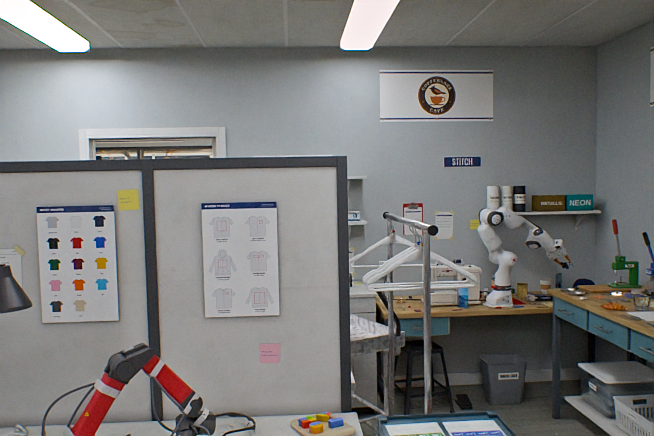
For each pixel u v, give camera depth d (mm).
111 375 1646
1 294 1629
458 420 1844
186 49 4376
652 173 3913
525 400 4307
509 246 4632
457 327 4645
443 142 4547
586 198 4464
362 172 4520
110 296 2149
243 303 2183
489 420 1838
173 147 7778
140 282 2166
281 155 4471
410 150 4534
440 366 4656
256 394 2220
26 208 2122
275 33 4011
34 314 2147
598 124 4588
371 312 4032
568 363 4724
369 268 4569
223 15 3563
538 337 4694
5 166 2102
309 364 2226
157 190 2149
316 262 2204
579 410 3739
